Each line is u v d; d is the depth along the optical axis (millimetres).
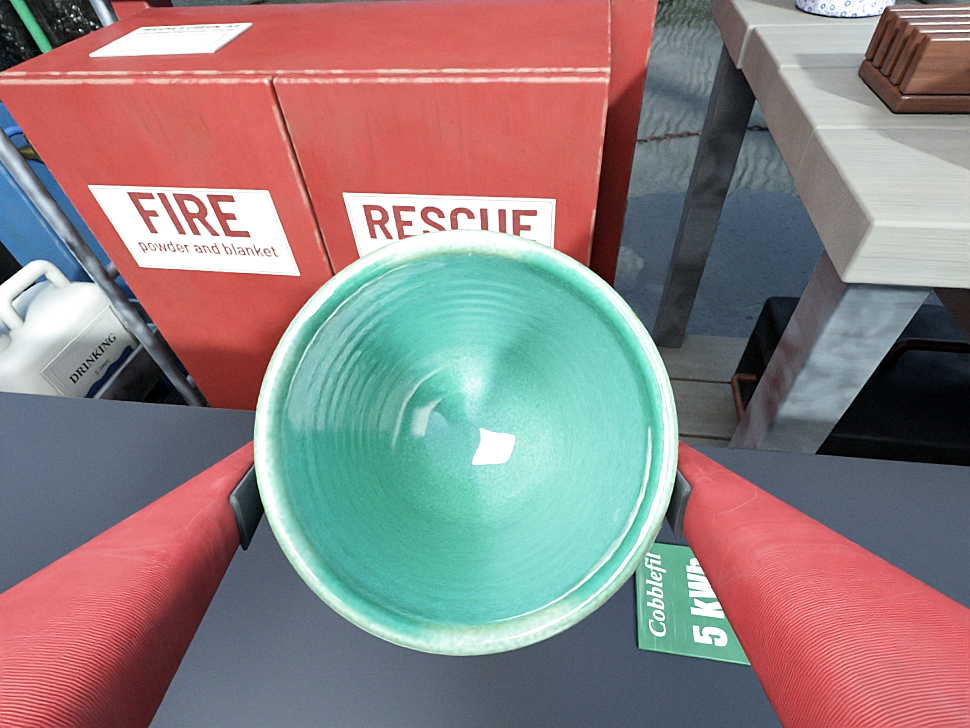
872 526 280
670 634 247
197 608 80
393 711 234
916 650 60
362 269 100
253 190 608
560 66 485
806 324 388
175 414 363
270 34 619
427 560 133
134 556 75
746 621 77
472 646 92
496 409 187
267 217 633
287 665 249
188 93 536
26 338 865
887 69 364
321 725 232
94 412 368
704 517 91
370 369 146
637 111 756
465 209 582
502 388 186
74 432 357
